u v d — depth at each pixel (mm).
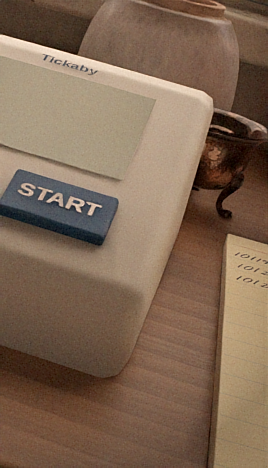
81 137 336
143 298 287
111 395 282
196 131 350
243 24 579
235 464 246
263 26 578
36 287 289
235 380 292
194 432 272
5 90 353
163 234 307
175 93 364
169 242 329
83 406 273
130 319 286
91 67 372
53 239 297
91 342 289
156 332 330
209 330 341
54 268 289
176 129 347
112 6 528
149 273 293
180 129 347
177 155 335
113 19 521
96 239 296
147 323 335
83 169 324
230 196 507
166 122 349
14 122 339
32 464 240
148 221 308
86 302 287
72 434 257
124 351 289
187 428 273
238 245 413
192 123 352
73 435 257
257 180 550
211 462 249
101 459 249
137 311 285
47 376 285
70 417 266
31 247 294
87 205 305
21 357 292
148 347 318
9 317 294
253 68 627
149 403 282
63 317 289
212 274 394
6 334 296
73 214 301
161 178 325
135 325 288
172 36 506
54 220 298
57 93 355
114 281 287
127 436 262
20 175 313
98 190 317
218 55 515
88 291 286
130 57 511
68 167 324
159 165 330
